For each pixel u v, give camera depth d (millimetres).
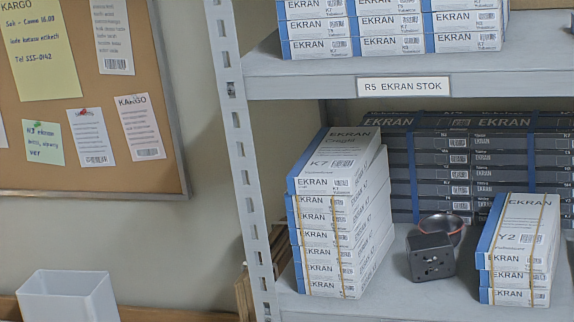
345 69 1108
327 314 1256
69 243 1910
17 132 1819
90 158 1781
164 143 1710
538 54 1064
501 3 1118
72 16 1664
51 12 1674
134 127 1717
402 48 1128
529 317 1173
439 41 1112
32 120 1793
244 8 1558
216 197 1737
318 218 1246
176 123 1685
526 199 1310
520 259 1172
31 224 1925
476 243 1372
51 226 1908
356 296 1271
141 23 1622
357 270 1261
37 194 1861
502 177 1374
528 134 1329
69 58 1702
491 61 1062
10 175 1871
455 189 1408
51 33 1693
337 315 1250
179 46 1630
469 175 1392
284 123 1624
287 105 1607
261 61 1189
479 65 1055
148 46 1636
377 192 1335
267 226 1725
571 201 1352
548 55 1056
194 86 1654
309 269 1284
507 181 1374
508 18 1225
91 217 1861
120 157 1758
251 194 1211
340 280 1272
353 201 1239
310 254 1272
